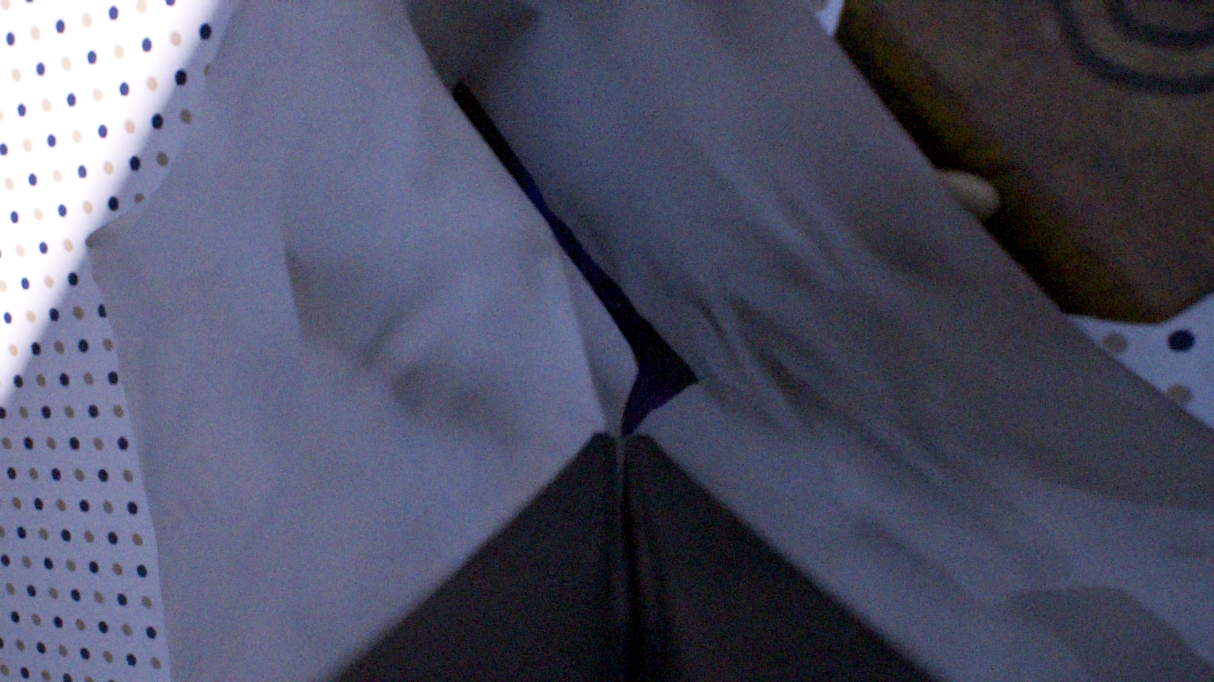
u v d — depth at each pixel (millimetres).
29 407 252
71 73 226
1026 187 85
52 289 241
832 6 157
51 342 244
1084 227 83
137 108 220
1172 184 80
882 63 94
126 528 245
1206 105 78
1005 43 83
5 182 241
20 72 232
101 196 229
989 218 97
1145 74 79
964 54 84
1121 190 81
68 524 254
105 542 249
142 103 219
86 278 235
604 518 60
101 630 256
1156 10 78
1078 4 80
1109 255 83
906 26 86
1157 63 79
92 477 247
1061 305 103
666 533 55
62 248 237
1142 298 82
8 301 248
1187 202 80
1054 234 86
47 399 248
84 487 249
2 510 263
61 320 241
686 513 60
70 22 223
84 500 249
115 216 228
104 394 240
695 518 59
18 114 235
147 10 213
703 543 52
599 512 61
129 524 244
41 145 234
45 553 259
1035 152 84
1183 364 146
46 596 262
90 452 245
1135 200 81
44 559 260
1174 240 81
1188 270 81
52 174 234
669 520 58
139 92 218
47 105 231
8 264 246
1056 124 83
